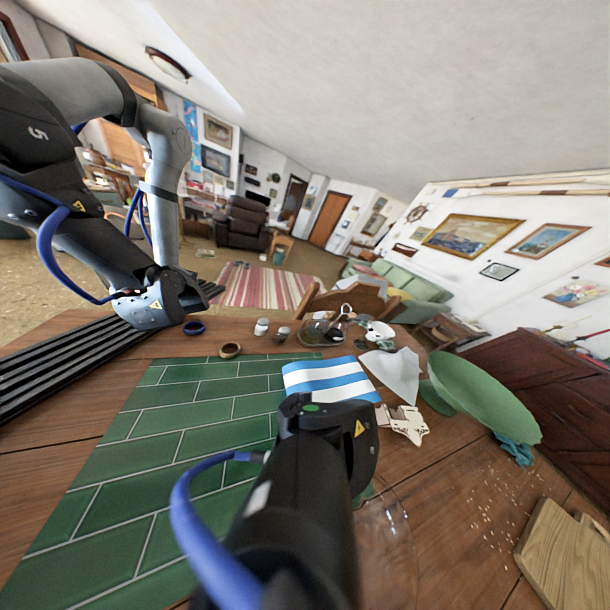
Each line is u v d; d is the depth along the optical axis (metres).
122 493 0.196
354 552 0.068
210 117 3.031
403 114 1.495
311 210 5.229
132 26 1.599
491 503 0.303
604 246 1.273
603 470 0.952
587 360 1.048
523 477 0.363
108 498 0.191
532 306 1.543
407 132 1.711
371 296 0.644
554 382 1.150
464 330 1.614
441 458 0.344
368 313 0.731
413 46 0.968
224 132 3.217
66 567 0.154
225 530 0.196
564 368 1.115
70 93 0.154
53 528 0.167
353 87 1.397
